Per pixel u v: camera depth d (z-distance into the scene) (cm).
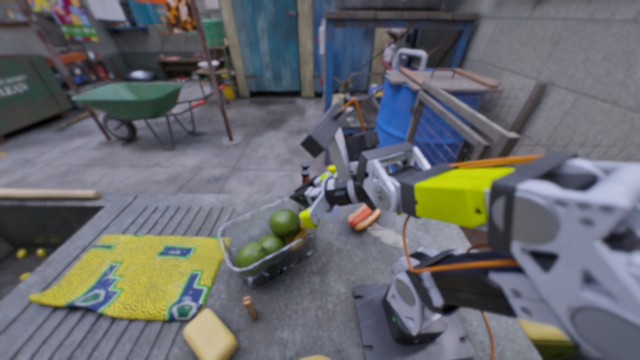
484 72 133.2
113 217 57.9
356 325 37.9
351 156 34.9
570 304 13.4
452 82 111.4
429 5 142.8
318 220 35.8
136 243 50.7
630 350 11.4
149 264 46.3
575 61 84.3
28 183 186.5
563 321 14.0
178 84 237.1
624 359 11.7
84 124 288.0
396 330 33.5
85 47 384.1
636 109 67.3
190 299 40.6
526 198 13.9
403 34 220.6
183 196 64.7
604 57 75.3
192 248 49.7
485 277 19.2
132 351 34.7
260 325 37.9
